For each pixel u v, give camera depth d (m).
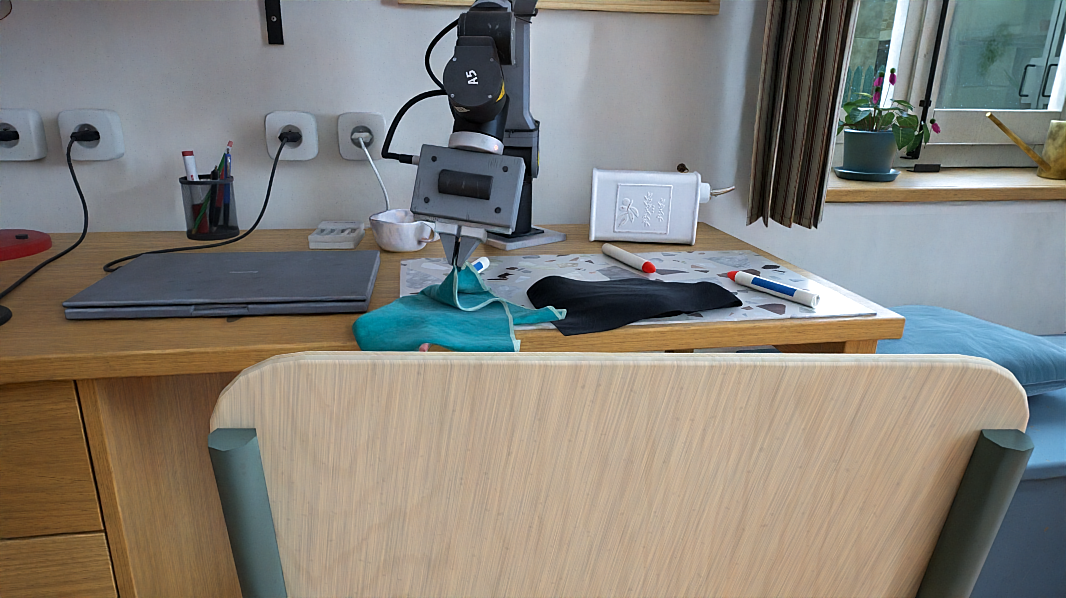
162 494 0.847
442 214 0.718
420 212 0.721
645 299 0.763
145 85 1.135
